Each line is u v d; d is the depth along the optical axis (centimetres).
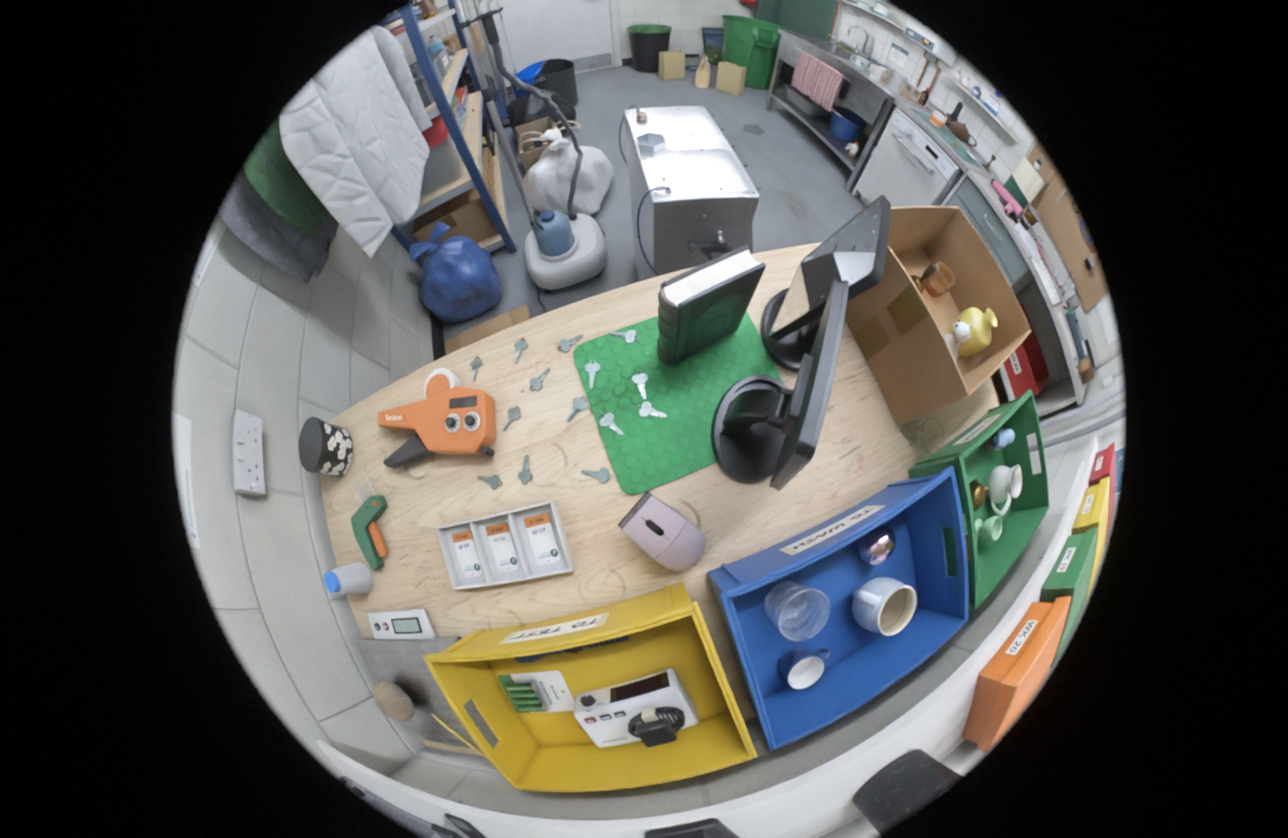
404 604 47.0
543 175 136.1
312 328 58.9
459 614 47.1
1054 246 56.2
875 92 91.8
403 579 48.0
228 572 14.7
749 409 43.1
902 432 52.5
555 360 55.8
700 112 75.2
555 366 55.5
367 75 24.4
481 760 39.0
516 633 41.9
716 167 68.7
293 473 45.0
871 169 137.4
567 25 146.0
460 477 52.0
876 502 44.8
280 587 28.9
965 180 79.2
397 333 109.5
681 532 42.7
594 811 24.9
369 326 90.0
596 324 56.9
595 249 138.3
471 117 121.4
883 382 52.5
